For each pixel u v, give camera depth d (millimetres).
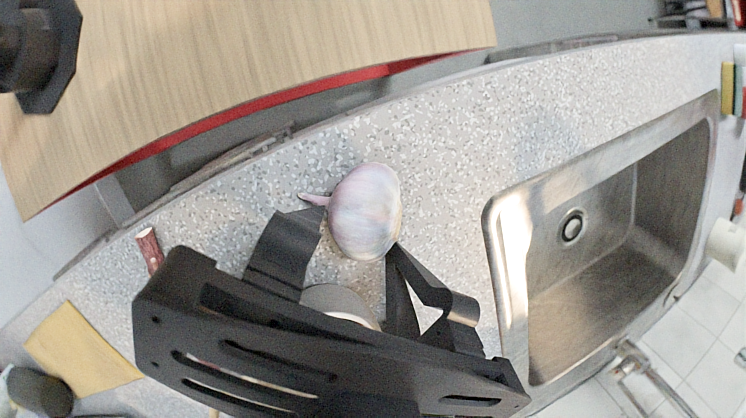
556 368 401
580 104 203
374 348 66
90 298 169
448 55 437
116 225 801
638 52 194
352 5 298
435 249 224
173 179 940
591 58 188
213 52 281
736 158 344
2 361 146
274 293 79
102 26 213
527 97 191
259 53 297
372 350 65
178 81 282
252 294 73
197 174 383
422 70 1004
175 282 59
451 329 114
